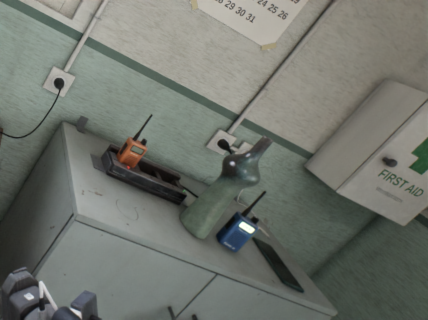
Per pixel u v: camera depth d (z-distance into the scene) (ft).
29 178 3.816
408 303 3.907
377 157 3.482
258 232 3.607
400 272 4.077
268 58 3.539
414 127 3.363
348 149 3.736
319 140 3.983
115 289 2.677
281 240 4.588
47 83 3.460
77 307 1.557
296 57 3.554
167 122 3.768
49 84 3.465
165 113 3.722
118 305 2.753
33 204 3.302
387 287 4.123
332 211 4.435
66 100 3.591
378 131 3.551
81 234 2.433
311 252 4.713
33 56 3.381
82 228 2.411
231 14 3.324
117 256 2.539
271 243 3.526
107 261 2.553
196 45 3.437
